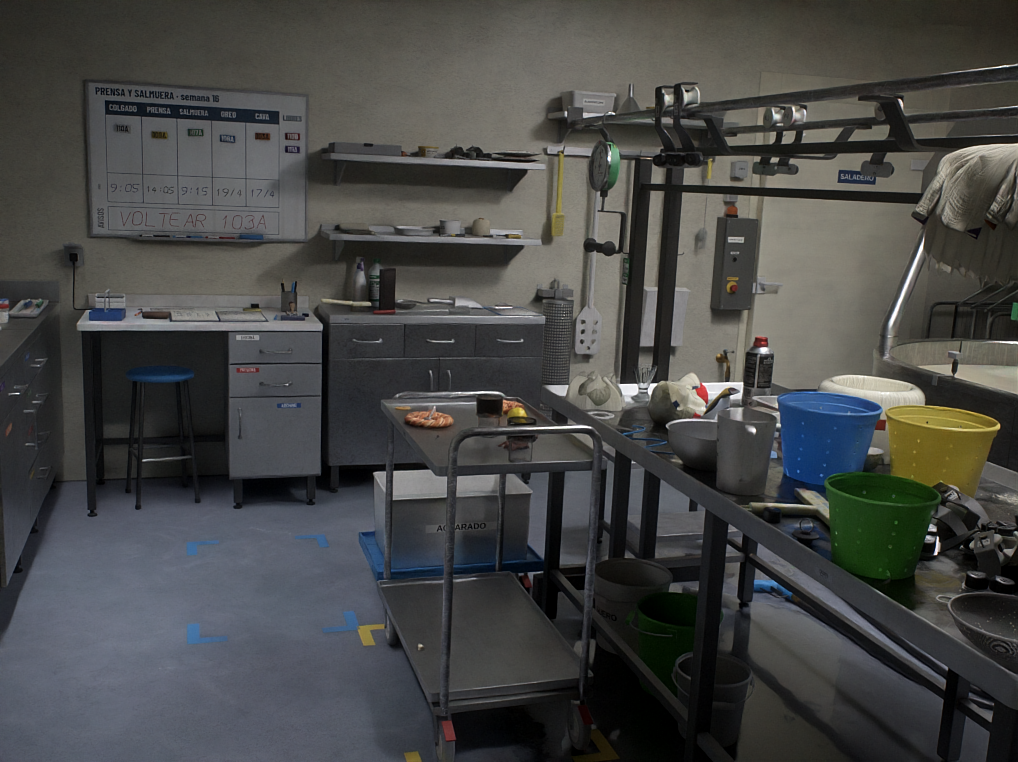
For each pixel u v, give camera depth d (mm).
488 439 3017
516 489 4030
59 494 4923
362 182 5261
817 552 2152
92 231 4912
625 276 3694
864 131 5966
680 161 2872
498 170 5458
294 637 3525
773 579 3739
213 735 2893
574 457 2861
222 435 5245
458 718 3044
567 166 5565
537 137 5485
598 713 3110
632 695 3230
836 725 3104
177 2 4846
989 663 1591
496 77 5358
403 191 5331
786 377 6135
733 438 2502
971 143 2216
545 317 5239
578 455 2884
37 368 4191
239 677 3230
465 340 5141
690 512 4374
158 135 4914
